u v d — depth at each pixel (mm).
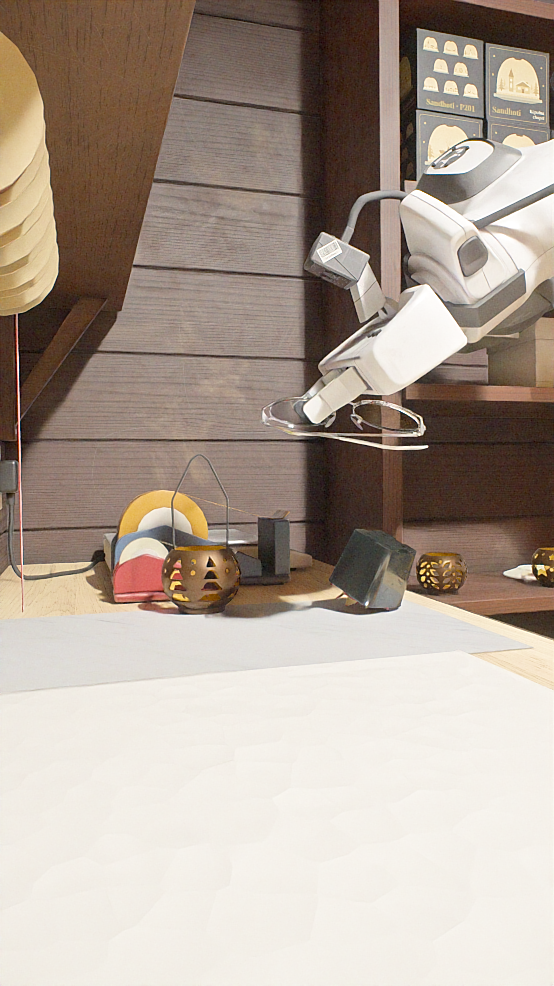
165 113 488
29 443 1046
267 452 1147
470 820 223
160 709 334
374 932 169
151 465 1096
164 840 213
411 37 967
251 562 799
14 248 332
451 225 487
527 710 327
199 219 1107
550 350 1023
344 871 195
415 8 961
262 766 267
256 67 1126
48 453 1053
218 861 201
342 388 531
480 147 587
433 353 479
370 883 189
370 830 218
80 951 163
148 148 539
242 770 263
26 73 256
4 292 383
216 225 1115
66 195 626
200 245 1109
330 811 230
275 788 248
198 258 1108
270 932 169
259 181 1132
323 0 1132
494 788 246
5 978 155
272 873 195
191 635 550
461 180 574
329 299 1131
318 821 224
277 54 1135
